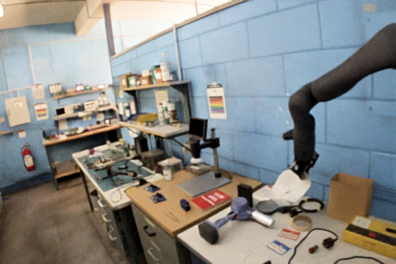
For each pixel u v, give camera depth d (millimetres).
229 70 1344
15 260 1937
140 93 2377
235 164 1490
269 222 901
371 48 413
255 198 1174
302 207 1000
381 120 768
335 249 729
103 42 4463
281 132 1160
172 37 1715
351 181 891
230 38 1279
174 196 1288
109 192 1603
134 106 2580
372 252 666
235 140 1441
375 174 821
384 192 800
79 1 3140
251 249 819
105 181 1801
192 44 1551
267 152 1261
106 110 4644
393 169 759
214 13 1325
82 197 3322
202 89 1580
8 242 2230
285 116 1120
